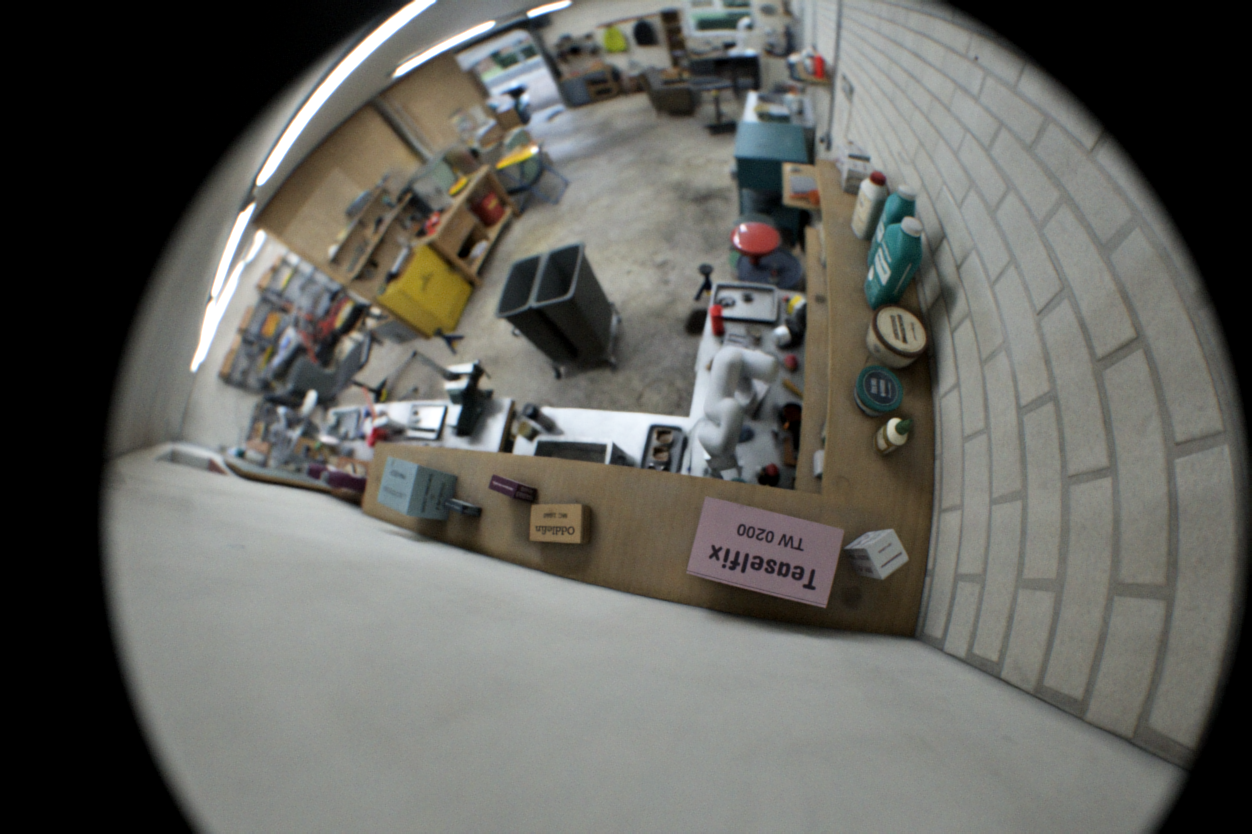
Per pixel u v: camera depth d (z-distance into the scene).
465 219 2.265
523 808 0.091
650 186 2.687
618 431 1.456
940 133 0.263
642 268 2.542
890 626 0.524
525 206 2.977
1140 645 0.082
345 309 2.575
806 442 0.905
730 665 0.311
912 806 0.101
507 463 0.687
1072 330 0.169
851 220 0.608
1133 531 0.113
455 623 0.262
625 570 0.618
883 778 0.129
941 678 0.289
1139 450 0.104
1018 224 0.196
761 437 1.347
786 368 1.356
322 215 1.086
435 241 2.079
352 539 0.436
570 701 0.190
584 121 3.247
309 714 0.078
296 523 0.384
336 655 0.133
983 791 0.095
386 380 2.937
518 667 0.218
